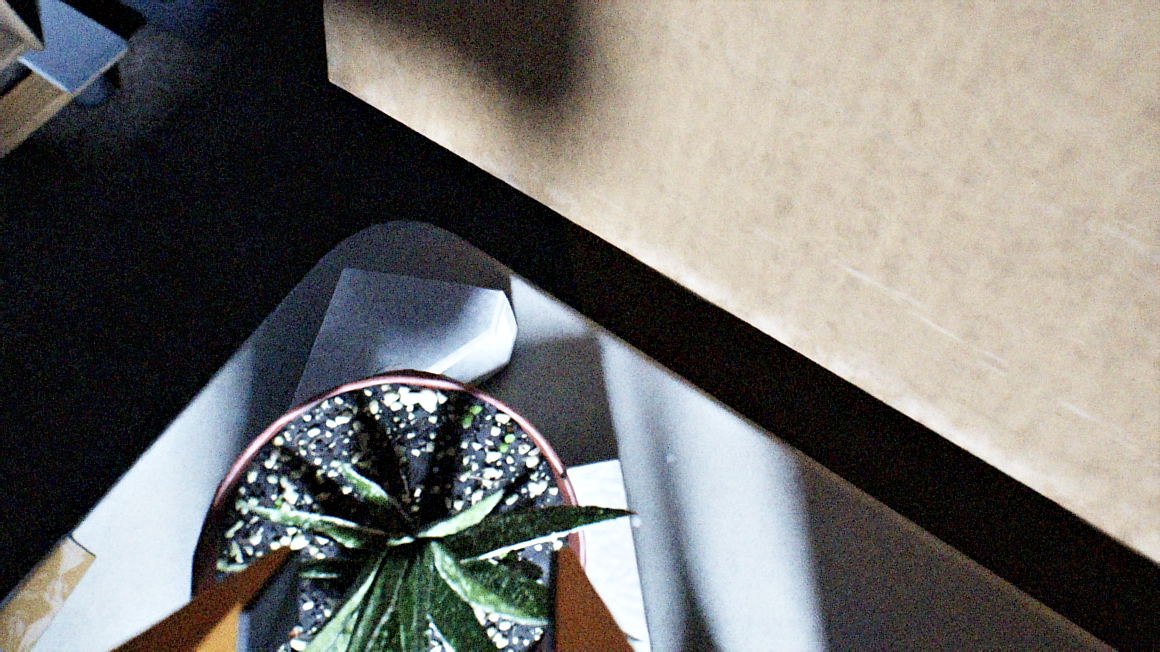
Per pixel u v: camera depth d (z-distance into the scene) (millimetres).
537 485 259
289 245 1388
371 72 321
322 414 250
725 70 231
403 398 254
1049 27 180
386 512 244
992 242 209
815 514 406
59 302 1363
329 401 251
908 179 215
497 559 255
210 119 1549
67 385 1284
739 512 410
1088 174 189
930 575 388
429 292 438
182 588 412
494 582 240
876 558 394
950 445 471
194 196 1458
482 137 302
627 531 366
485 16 274
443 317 429
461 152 312
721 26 226
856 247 233
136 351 1310
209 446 450
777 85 224
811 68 216
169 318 1329
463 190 1416
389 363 418
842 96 215
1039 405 222
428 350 420
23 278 1397
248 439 450
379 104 327
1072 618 539
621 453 430
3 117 1440
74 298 1365
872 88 209
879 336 242
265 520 246
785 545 400
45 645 403
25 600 414
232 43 1652
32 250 1425
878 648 374
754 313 265
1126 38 172
